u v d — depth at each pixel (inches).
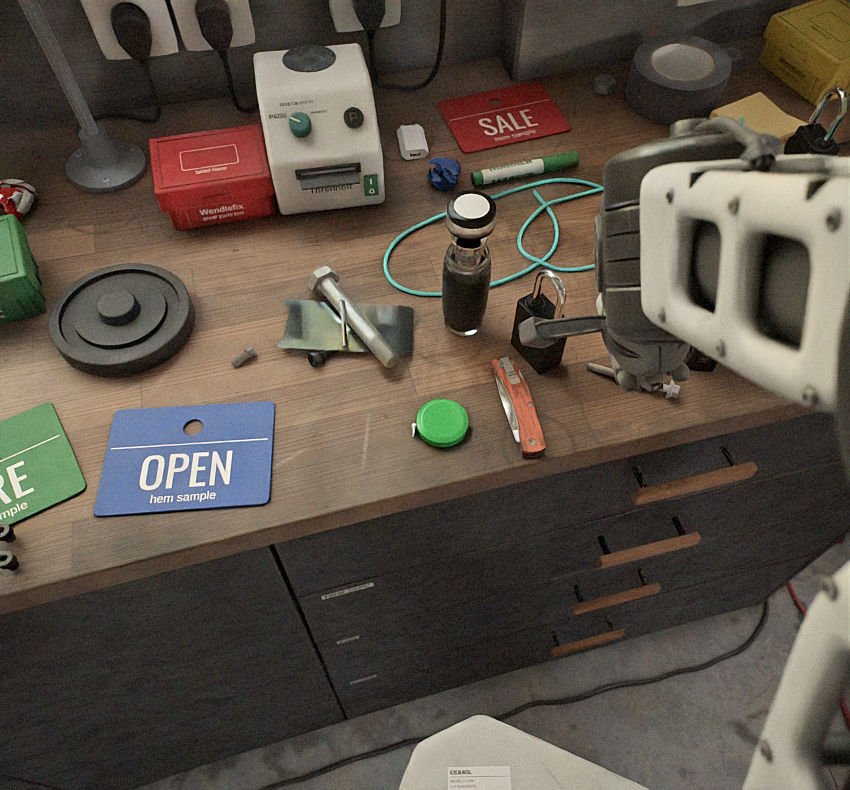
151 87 34.92
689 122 12.72
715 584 51.68
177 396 28.03
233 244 32.66
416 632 42.12
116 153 34.73
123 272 30.64
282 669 40.73
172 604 29.45
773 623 60.74
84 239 32.70
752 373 8.87
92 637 29.89
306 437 27.03
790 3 41.07
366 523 28.28
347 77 31.49
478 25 39.38
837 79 37.11
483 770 22.52
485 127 37.32
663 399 28.12
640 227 12.17
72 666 31.77
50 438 26.83
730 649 59.51
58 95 36.71
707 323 9.87
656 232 11.38
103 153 34.07
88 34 34.85
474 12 38.75
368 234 33.12
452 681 54.94
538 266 32.06
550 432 27.23
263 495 25.56
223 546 25.10
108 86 36.92
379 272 31.80
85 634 29.46
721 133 12.18
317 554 29.40
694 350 28.05
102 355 28.28
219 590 29.62
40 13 29.39
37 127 36.95
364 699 51.87
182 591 28.71
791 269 8.50
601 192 34.78
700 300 11.33
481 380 28.56
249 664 38.39
